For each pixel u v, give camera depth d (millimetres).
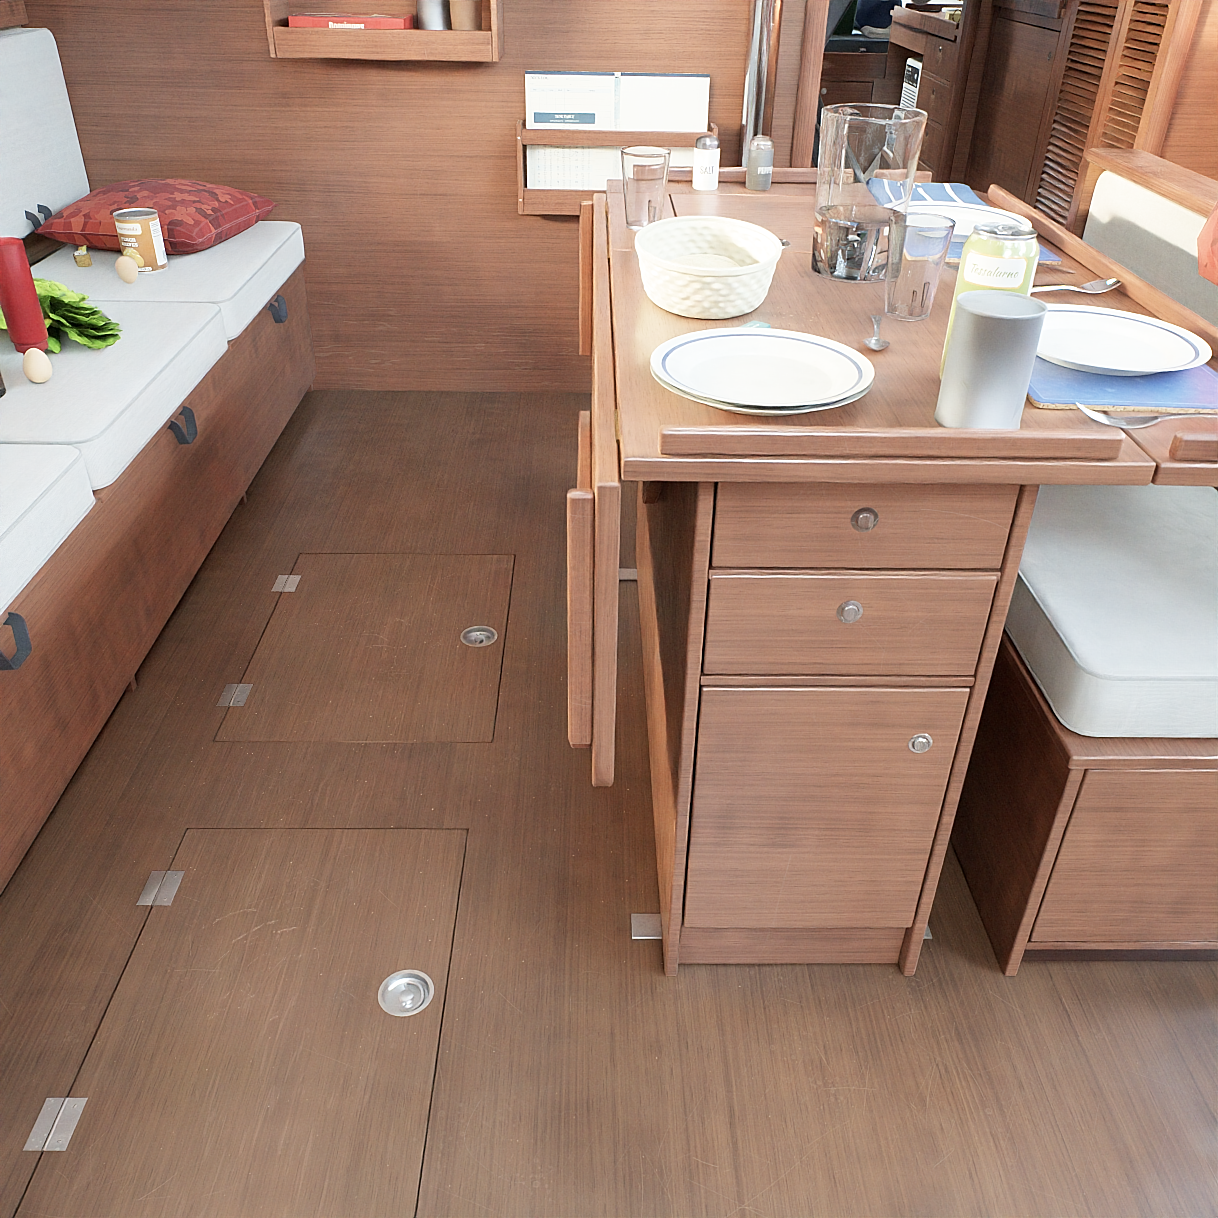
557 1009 1283
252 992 1295
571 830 1536
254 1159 1122
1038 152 3401
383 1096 1184
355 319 2841
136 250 2216
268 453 2478
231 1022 1260
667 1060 1228
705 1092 1195
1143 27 2765
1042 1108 1187
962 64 3859
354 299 2813
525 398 2920
